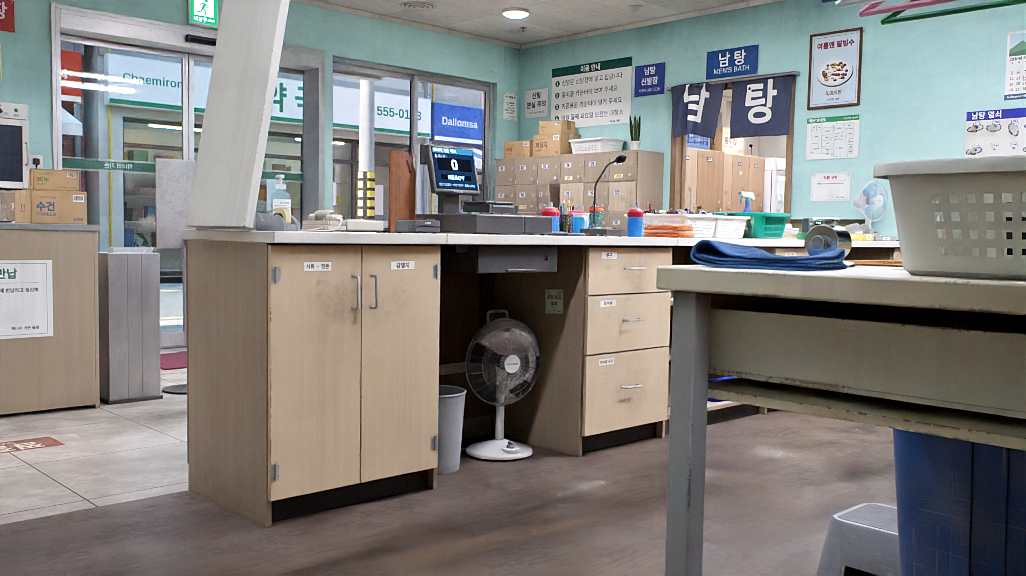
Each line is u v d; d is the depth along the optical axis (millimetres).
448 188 3547
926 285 925
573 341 3755
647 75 7813
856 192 6531
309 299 2827
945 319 1339
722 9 7266
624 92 7999
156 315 4811
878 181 6414
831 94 6631
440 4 7395
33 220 4370
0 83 5839
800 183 6839
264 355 2767
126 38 6380
